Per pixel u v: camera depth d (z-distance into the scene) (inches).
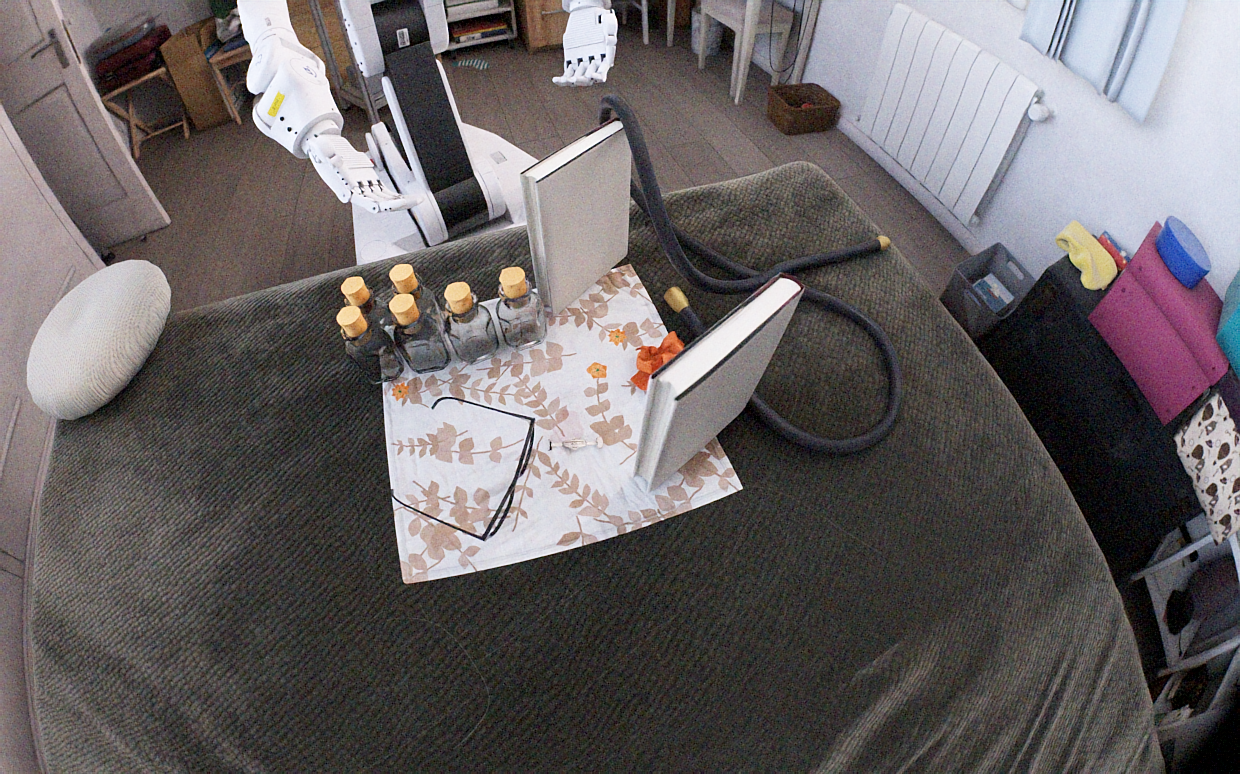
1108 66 23.41
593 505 17.56
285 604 14.19
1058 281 29.60
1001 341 37.29
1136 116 22.61
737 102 84.87
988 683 9.01
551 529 16.93
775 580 14.69
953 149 51.23
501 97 90.94
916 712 9.44
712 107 84.67
